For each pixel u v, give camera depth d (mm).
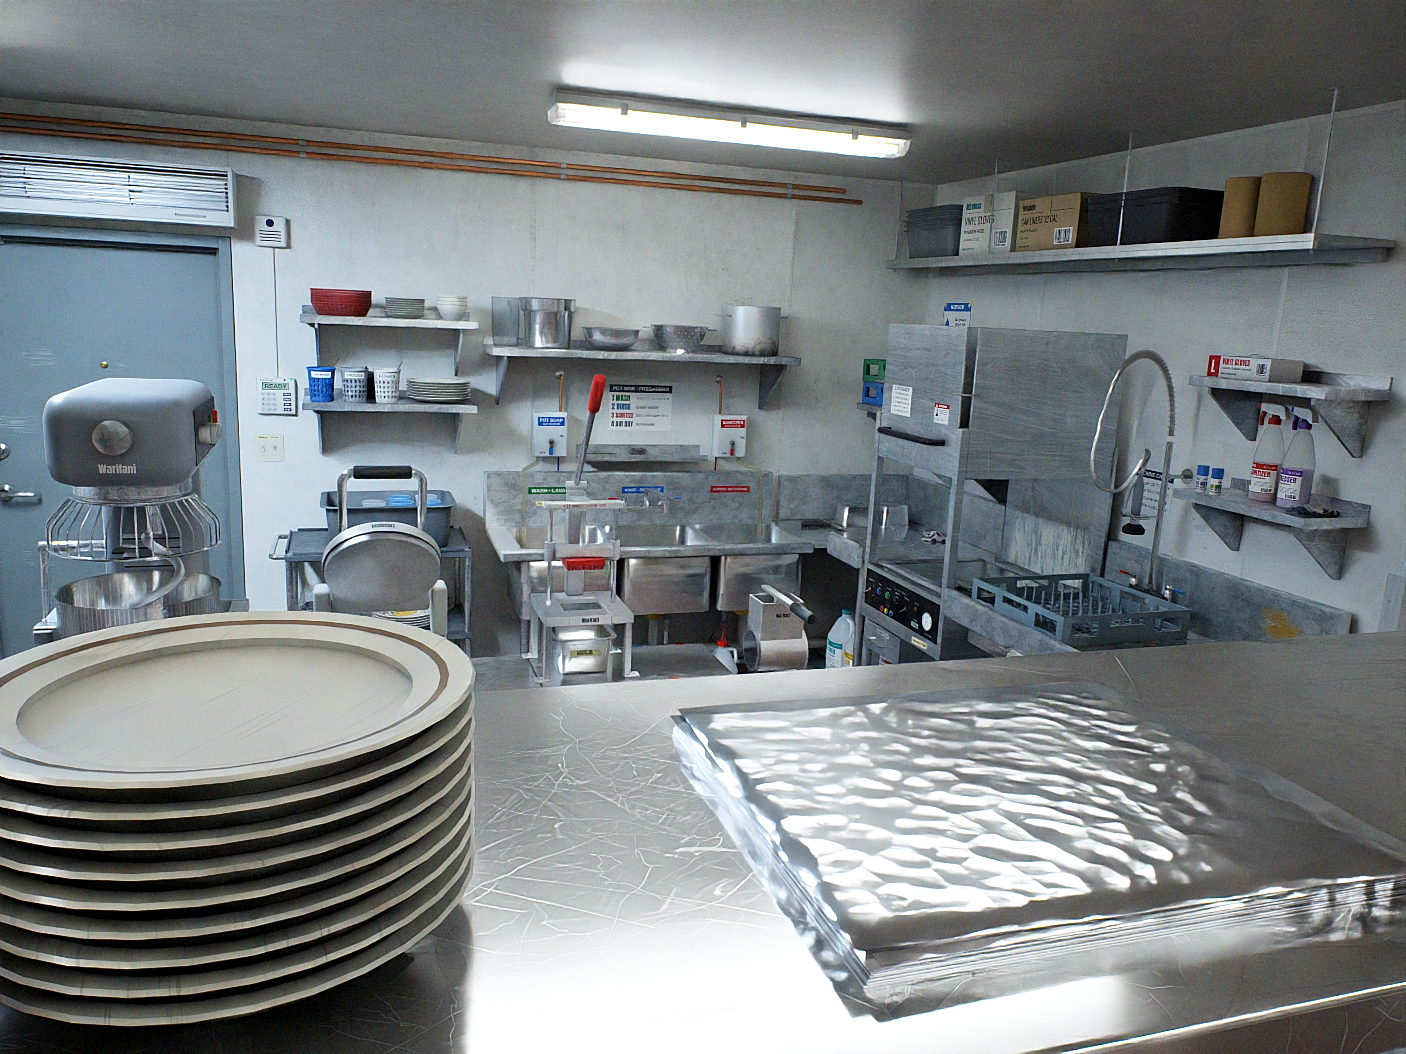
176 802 298
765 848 449
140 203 4016
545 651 2755
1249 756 580
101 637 406
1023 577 3832
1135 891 410
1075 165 4200
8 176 3925
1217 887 415
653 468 5011
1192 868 429
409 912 343
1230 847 448
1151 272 3818
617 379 4869
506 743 550
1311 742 604
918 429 3978
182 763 324
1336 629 3055
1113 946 394
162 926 299
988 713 591
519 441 4787
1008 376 3711
